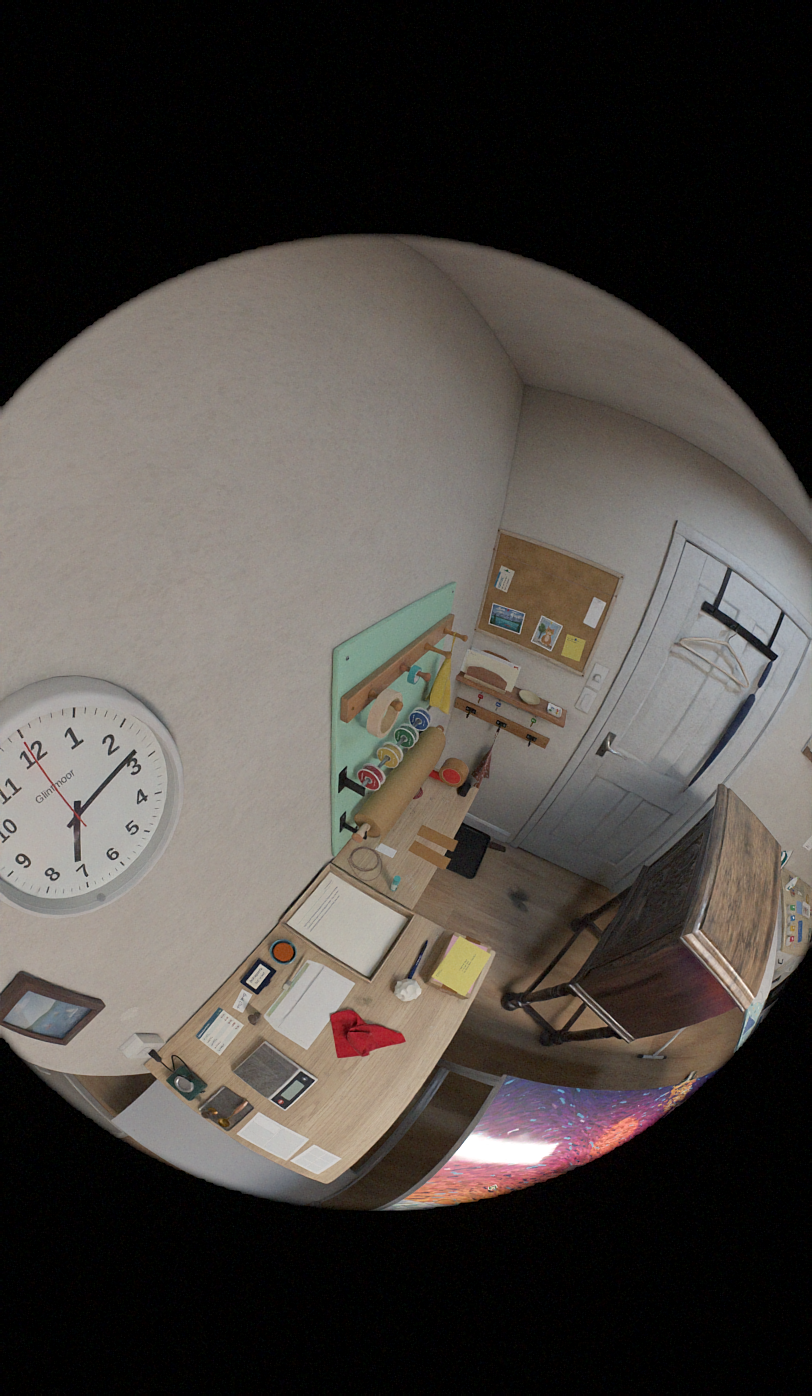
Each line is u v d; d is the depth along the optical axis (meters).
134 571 0.213
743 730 0.873
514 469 0.974
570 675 1.315
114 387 0.098
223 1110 0.363
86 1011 0.241
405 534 0.574
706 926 0.419
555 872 1.892
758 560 0.545
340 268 0.110
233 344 0.142
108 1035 0.293
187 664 0.310
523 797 1.807
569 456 0.829
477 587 1.202
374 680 0.660
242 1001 0.640
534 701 1.409
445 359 0.366
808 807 0.625
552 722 1.341
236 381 0.176
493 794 1.921
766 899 0.406
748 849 0.563
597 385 0.496
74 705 0.177
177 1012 0.504
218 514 0.256
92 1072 0.223
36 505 0.109
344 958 0.776
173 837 0.378
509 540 1.148
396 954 0.804
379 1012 0.668
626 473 0.743
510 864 1.942
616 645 1.126
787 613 0.524
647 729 1.204
